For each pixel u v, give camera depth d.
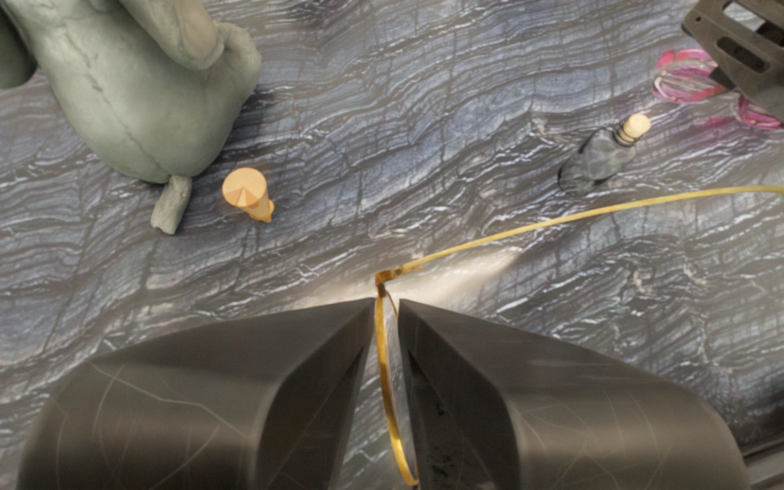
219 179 0.378
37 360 0.325
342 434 0.073
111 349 0.329
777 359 0.341
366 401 0.322
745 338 0.346
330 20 0.439
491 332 0.063
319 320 0.067
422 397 0.080
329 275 0.353
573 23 0.447
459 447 0.071
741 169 0.396
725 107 0.418
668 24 0.450
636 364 0.337
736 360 0.340
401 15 0.444
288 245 0.360
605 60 0.433
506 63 0.428
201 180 0.377
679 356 0.340
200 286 0.347
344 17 0.441
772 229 0.378
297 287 0.349
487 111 0.409
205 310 0.341
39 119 0.392
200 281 0.348
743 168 0.397
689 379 0.334
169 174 0.336
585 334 0.343
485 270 0.358
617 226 0.374
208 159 0.349
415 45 0.432
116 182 0.374
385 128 0.399
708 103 0.419
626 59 0.434
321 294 0.347
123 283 0.346
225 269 0.352
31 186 0.371
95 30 0.250
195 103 0.310
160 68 0.284
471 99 0.413
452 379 0.053
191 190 0.374
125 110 0.283
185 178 0.346
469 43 0.435
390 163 0.388
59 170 0.376
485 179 0.385
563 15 0.450
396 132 0.398
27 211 0.363
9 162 0.377
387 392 0.083
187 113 0.307
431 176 0.385
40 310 0.337
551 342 0.056
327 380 0.056
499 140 0.399
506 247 0.365
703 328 0.347
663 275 0.361
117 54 0.263
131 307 0.340
